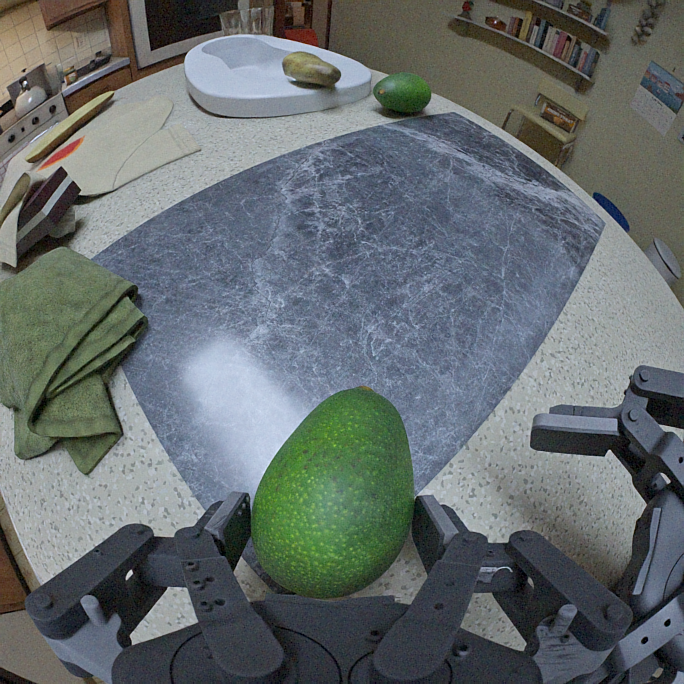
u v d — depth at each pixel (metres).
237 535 0.106
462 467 0.177
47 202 0.189
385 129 0.348
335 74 0.309
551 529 0.156
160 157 0.301
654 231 1.166
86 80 0.802
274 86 0.336
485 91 1.606
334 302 0.221
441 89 1.866
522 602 0.063
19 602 0.453
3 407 0.165
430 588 0.056
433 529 0.097
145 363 0.193
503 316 0.226
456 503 0.167
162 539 0.084
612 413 0.089
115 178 0.285
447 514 0.111
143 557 0.070
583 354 0.218
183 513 0.156
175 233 0.246
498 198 0.298
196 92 0.342
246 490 0.165
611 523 0.152
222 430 0.179
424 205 0.276
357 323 0.215
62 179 0.201
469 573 0.059
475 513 0.164
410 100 0.342
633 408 0.079
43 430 0.135
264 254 0.237
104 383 0.185
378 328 0.214
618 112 0.897
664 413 0.079
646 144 0.865
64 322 0.157
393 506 0.109
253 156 0.303
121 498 0.154
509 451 0.182
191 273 0.227
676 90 0.431
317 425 0.130
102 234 0.248
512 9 0.875
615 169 1.198
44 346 0.141
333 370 0.200
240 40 0.424
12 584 0.490
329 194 0.274
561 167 1.471
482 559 0.070
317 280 0.229
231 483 0.166
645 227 1.222
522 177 0.332
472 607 0.135
